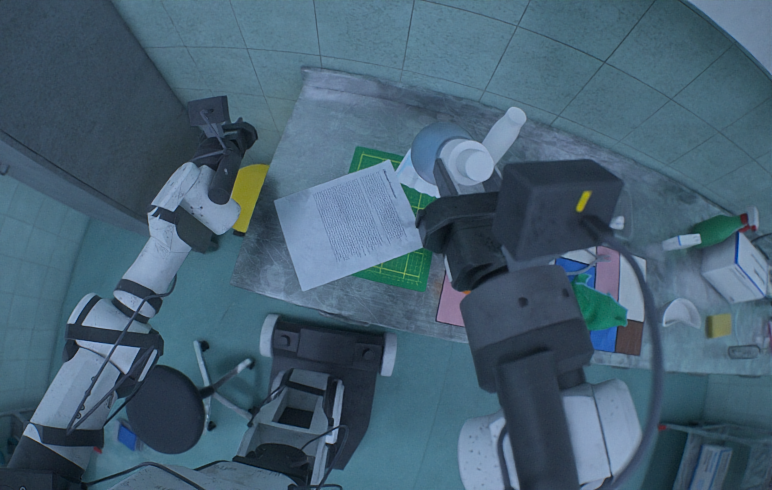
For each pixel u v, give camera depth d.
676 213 0.706
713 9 0.110
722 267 0.568
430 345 1.467
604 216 0.148
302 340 1.286
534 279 0.188
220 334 1.464
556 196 0.136
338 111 0.757
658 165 0.654
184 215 1.214
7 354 1.025
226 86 0.867
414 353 1.457
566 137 0.691
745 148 0.426
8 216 1.008
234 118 1.047
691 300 0.634
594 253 0.668
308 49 0.671
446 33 0.543
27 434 0.194
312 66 0.728
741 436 0.880
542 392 0.137
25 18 0.330
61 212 1.373
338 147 0.729
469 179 0.284
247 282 0.644
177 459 1.272
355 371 1.275
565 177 0.141
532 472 0.121
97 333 0.318
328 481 1.279
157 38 0.675
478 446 0.176
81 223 1.552
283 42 0.660
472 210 0.238
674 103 0.457
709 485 0.773
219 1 0.550
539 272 0.190
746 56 0.258
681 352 0.594
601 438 0.129
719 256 0.594
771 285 0.556
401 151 0.728
